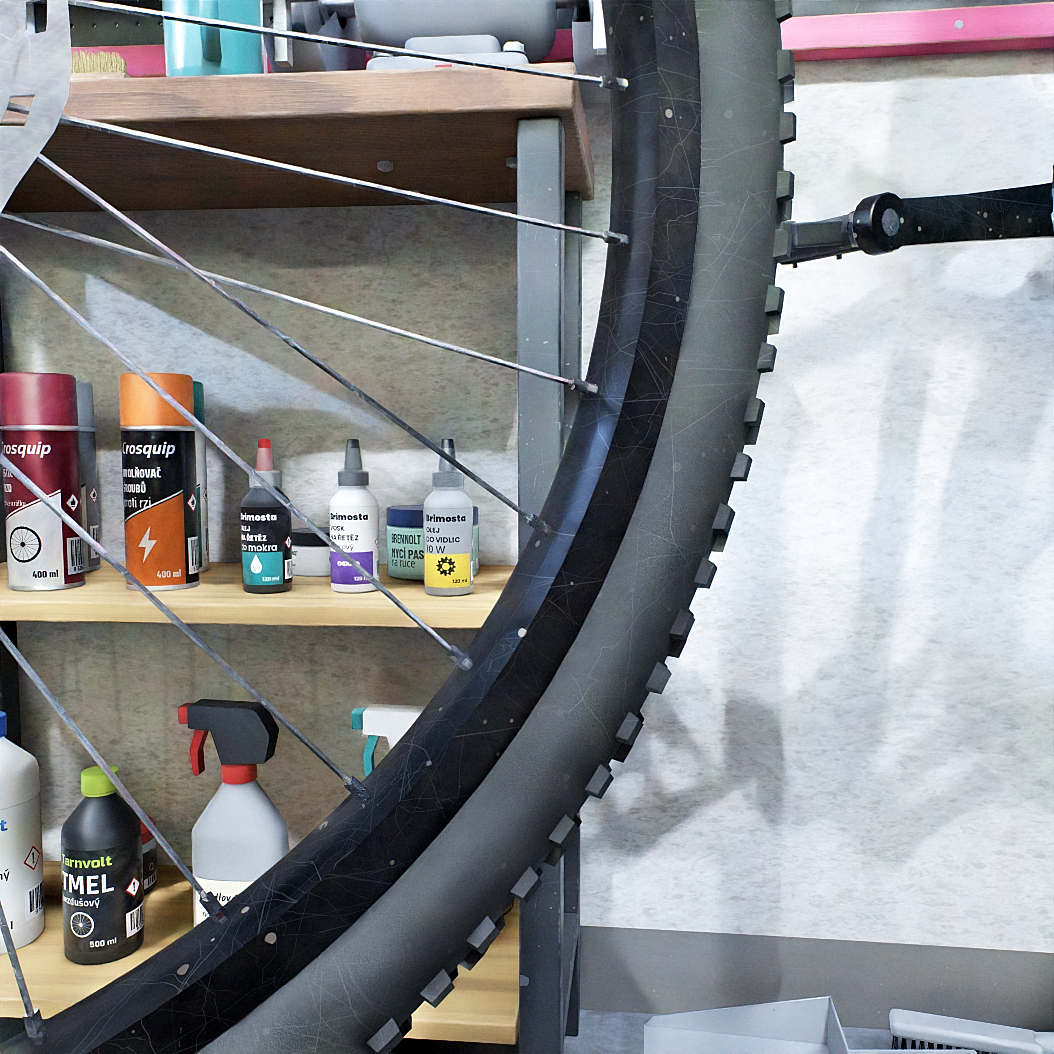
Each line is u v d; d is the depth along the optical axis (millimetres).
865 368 1107
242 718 979
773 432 1123
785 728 1150
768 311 376
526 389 842
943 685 1127
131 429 947
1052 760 1122
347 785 326
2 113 229
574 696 348
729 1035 1150
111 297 1191
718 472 370
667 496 362
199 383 1085
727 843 1169
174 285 1182
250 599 908
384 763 342
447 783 331
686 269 367
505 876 335
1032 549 1105
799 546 1131
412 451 1169
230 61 853
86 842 982
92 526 1104
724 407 368
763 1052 1119
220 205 1138
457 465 336
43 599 912
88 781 997
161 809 1240
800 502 1127
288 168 291
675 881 1179
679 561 362
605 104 1112
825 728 1145
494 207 1135
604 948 1195
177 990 293
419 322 1155
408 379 1162
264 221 1164
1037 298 1082
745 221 368
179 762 1233
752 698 1151
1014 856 1136
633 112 364
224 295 287
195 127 855
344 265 1158
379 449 1173
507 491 1161
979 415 1099
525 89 805
